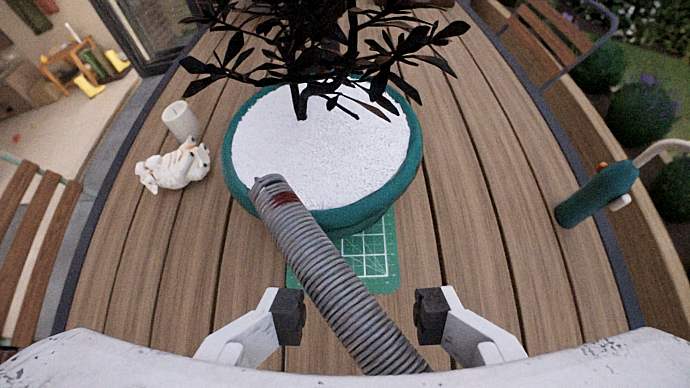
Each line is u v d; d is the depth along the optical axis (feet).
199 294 0.908
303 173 0.761
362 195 0.744
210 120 1.402
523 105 1.380
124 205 1.133
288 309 0.278
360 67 0.445
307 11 0.398
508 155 1.184
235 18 2.213
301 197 0.737
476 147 1.219
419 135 0.828
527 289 0.861
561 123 3.517
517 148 1.206
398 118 0.876
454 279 0.908
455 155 1.192
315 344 0.819
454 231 1.003
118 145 4.835
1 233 1.034
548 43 2.145
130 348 0.167
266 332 0.267
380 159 0.791
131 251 1.003
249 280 0.938
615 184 0.672
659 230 1.973
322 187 0.744
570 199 0.906
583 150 3.092
